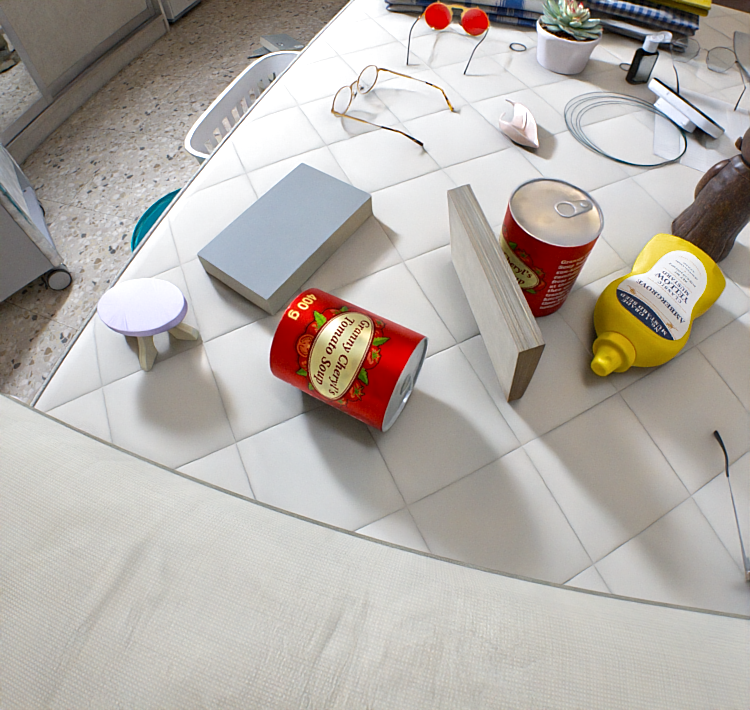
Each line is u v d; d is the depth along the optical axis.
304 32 1.944
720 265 0.503
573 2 0.643
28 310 1.212
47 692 0.113
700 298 0.420
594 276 0.497
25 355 1.136
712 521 0.363
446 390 0.435
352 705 0.120
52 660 0.119
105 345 0.470
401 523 0.377
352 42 0.770
